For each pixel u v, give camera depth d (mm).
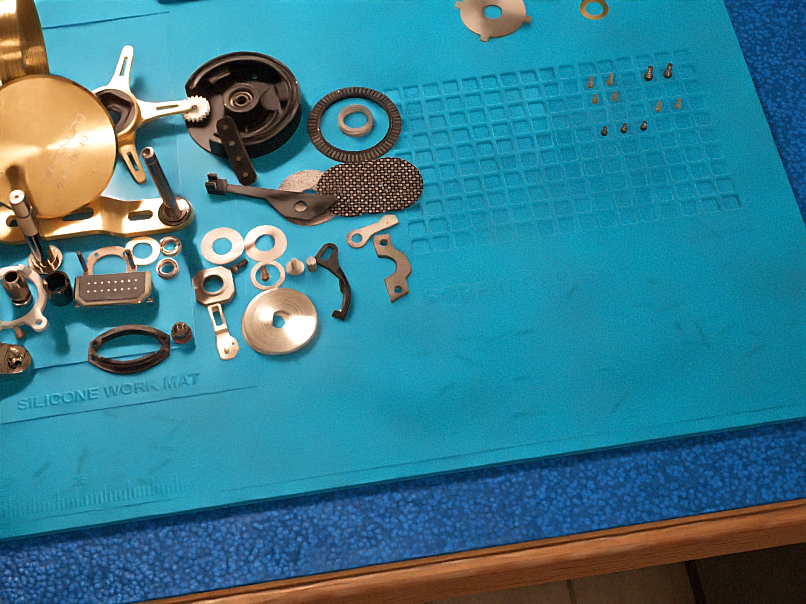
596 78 685
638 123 672
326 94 681
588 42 696
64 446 588
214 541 570
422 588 569
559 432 588
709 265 629
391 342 611
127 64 674
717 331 612
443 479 583
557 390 598
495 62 690
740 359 605
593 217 644
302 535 571
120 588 561
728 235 637
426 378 602
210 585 561
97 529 574
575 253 633
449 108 678
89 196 634
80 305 615
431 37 699
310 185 653
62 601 558
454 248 635
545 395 597
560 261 631
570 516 574
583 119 674
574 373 602
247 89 670
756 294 621
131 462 584
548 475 583
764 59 694
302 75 688
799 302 619
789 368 602
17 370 599
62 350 612
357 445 587
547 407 594
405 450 585
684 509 574
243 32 702
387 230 641
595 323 615
